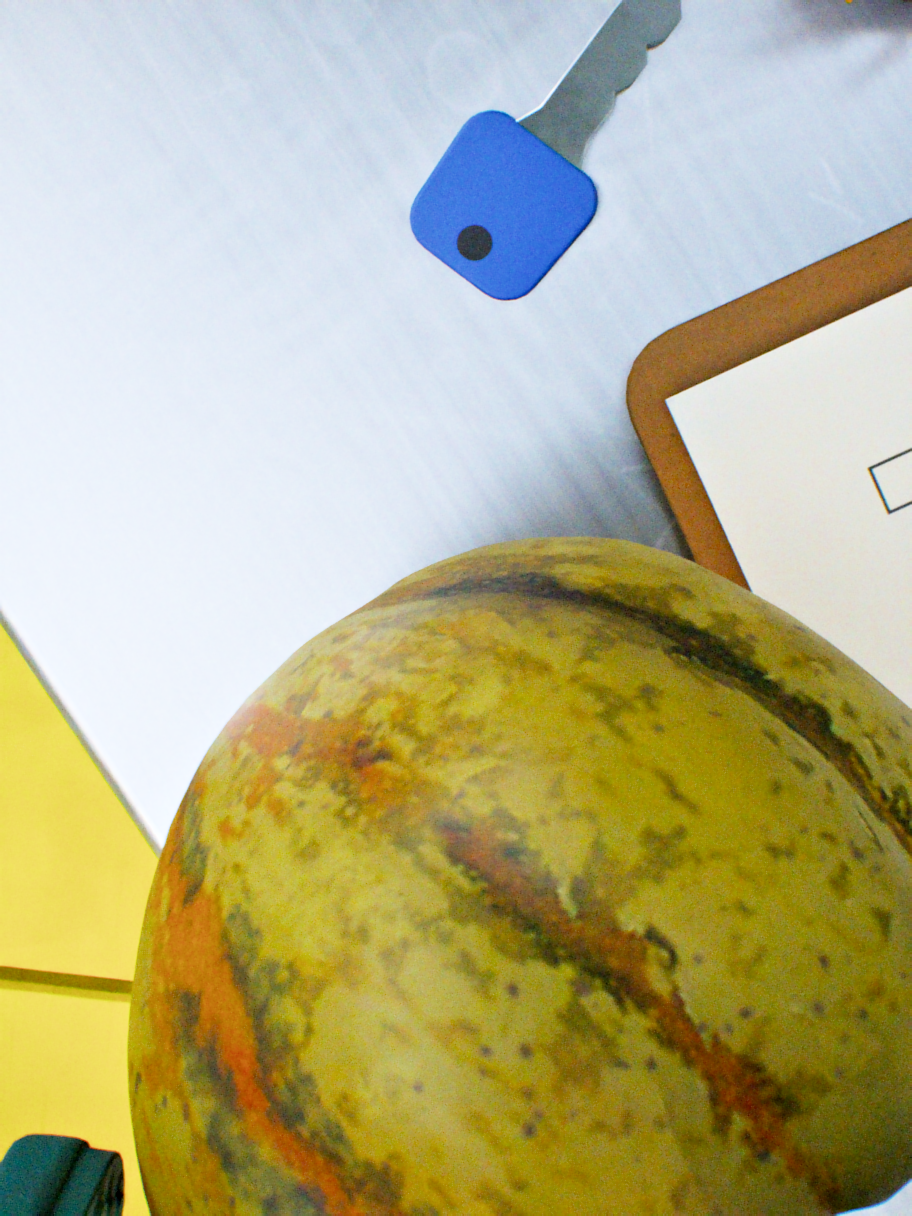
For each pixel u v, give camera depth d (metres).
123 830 1.133
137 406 0.263
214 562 0.264
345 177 0.259
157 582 0.265
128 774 0.268
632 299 0.259
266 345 0.261
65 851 1.136
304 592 0.264
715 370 0.257
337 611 0.265
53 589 0.265
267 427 0.262
